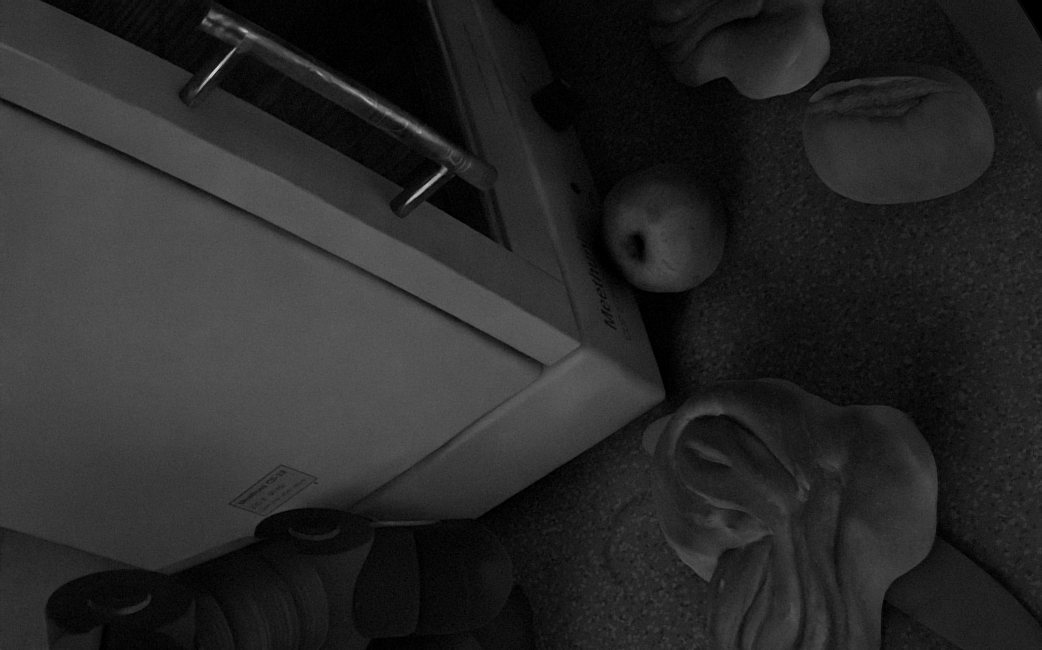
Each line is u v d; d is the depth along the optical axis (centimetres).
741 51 55.8
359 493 64.7
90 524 66.2
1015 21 78.7
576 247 59.5
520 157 60.8
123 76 41.2
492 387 56.6
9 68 38.7
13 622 67.9
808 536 43.7
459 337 53.2
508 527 67.7
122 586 11.8
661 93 65.5
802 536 44.1
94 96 40.2
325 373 55.0
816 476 43.5
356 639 13.2
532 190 59.5
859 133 46.0
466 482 64.3
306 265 48.5
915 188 45.1
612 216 57.4
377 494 65.2
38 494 63.1
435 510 66.8
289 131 46.5
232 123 44.1
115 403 56.3
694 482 49.0
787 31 53.3
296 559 12.6
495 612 13.3
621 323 58.3
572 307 56.0
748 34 55.0
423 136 44.5
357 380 55.6
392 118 43.6
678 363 59.9
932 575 43.1
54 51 39.4
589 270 59.1
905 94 43.4
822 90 48.9
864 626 43.2
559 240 58.5
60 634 11.2
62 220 45.3
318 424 58.7
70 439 58.7
